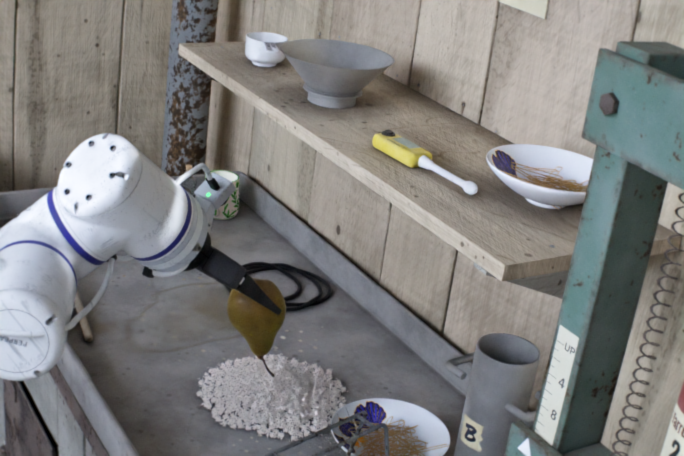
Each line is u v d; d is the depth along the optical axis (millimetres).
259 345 1410
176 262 1208
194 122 2437
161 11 2564
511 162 1445
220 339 1868
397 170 1476
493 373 1436
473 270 1794
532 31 1601
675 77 956
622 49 1019
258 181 2470
